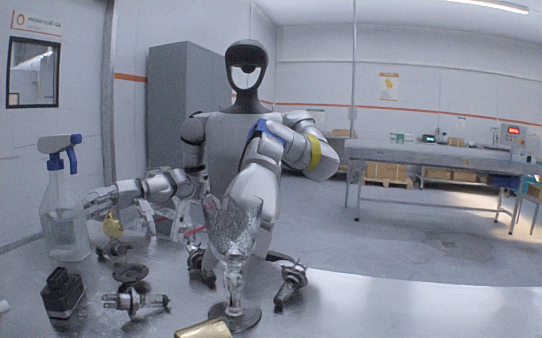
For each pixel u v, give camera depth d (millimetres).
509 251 2219
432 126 5282
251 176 415
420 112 5312
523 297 325
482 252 2261
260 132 476
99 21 1925
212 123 712
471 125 5005
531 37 3901
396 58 5260
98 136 2140
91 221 618
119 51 2089
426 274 1968
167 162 2477
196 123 728
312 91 5937
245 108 715
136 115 2412
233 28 4013
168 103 2367
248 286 408
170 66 2298
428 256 2267
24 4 1248
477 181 4669
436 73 5055
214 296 377
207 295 379
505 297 336
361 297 380
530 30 3620
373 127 5677
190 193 752
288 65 5988
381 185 5140
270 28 5561
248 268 398
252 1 4520
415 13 4365
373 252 2389
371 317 334
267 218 405
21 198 1494
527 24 3438
